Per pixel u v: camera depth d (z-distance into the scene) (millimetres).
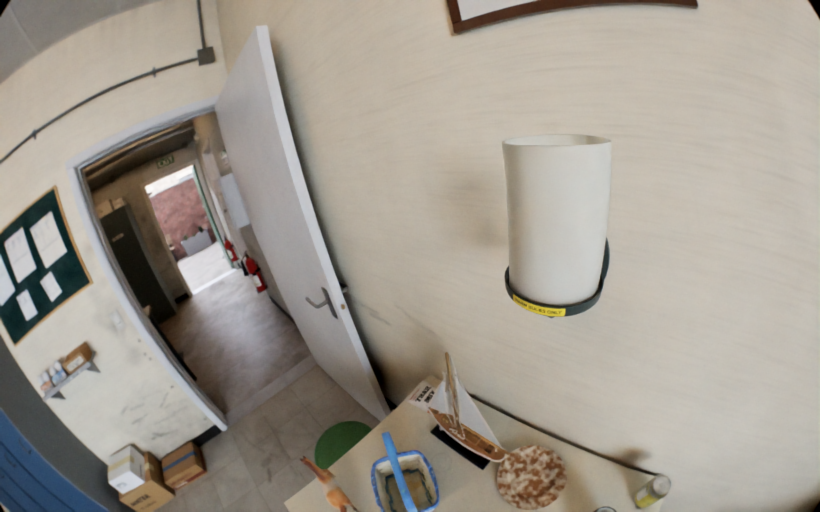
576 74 304
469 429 642
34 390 460
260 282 2839
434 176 594
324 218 1070
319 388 1923
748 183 177
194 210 6428
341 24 540
